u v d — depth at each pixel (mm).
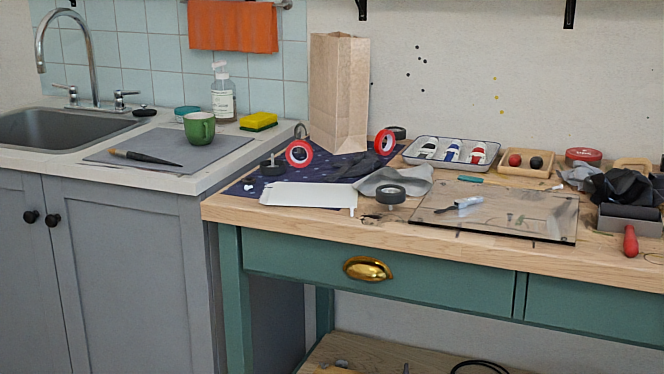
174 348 1702
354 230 1311
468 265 1279
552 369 1926
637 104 1622
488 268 1266
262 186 1511
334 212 1371
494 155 1634
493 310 1290
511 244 1226
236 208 1399
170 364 1725
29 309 1858
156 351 1729
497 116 1754
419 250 1273
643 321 1190
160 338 1709
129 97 2163
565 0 1607
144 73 2112
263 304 1876
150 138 1784
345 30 1830
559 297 1233
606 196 1349
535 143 1740
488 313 1296
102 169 1568
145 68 2105
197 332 1644
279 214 1365
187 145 1723
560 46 1643
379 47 1811
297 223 1354
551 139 1722
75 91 2098
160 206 1561
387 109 1858
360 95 1710
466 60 1737
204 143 1717
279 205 1408
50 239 1730
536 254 1192
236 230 1456
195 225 1541
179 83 2077
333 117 1703
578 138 1697
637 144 1650
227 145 1720
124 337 1755
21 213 1749
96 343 1802
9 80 2331
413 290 1340
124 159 1620
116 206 1621
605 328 1220
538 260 1194
